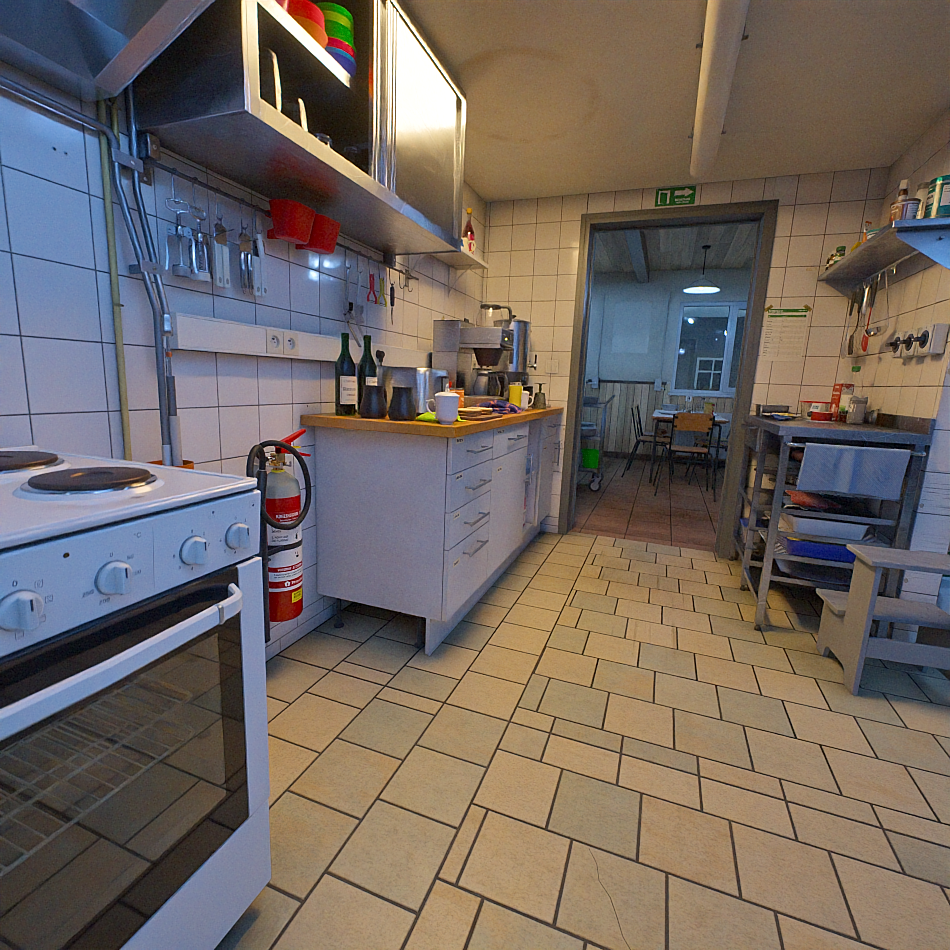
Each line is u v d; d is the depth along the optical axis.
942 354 1.877
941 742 1.531
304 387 1.848
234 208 1.482
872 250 2.135
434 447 1.750
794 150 2.447
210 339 1.391
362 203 1.609
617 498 4.690
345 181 1.432
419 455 1.776
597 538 3.433
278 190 1.525
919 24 1.590
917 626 1.993
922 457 1.896
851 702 1.712
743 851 1.140
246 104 1.055
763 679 1.828
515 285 3.348
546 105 2.142
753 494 2.548
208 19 1.052
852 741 1.519
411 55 1.644
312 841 1.120
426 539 1.818
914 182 2.267
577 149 2.531
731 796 1.293
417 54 1.678
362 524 1.909
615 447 7.348
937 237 1.830
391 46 1.531
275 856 1.082
